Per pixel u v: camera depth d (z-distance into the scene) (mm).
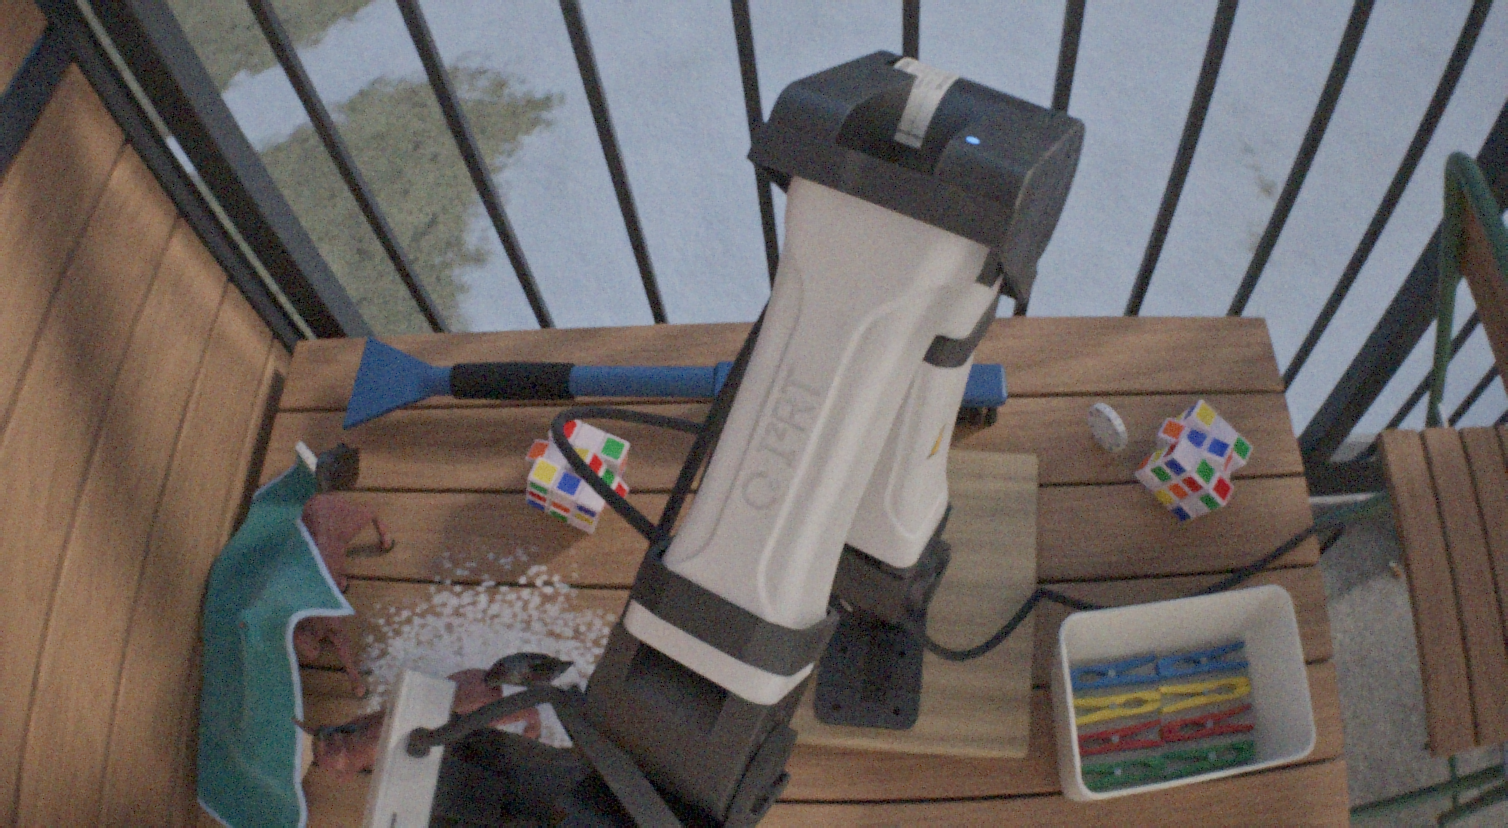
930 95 367
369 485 793
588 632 711
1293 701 552
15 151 518
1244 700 616
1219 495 642
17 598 525
